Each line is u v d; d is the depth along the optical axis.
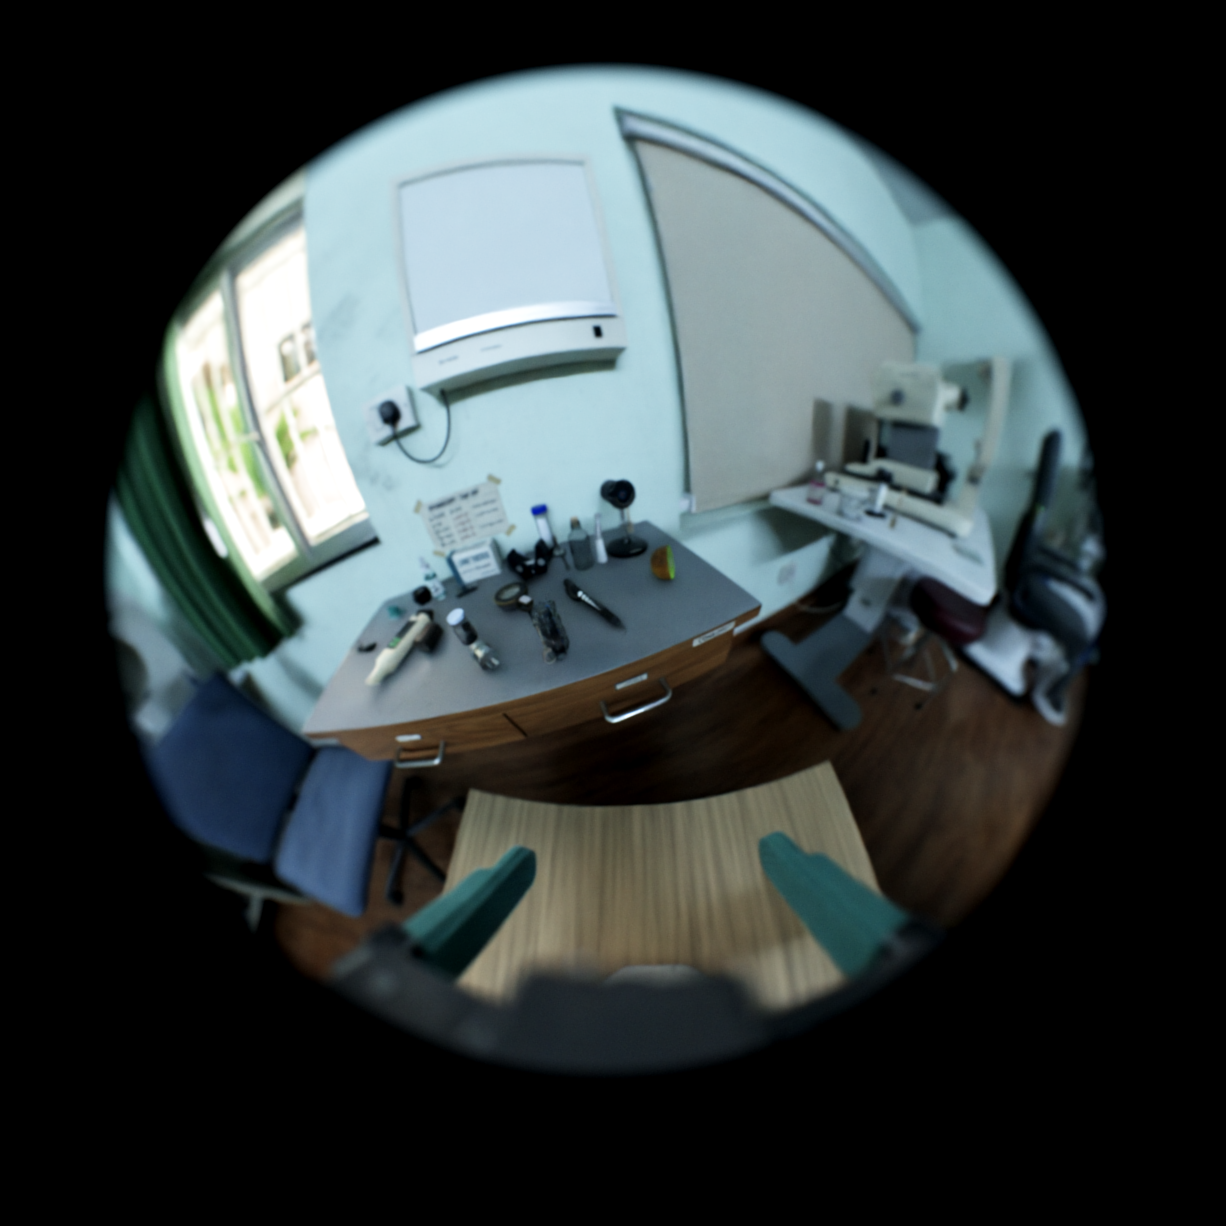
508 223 0.157
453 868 0.159
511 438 0.436
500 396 0.387
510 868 0.053
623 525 0.462
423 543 0.474
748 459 0.699
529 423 0.432
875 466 0.454
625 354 0.406
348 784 0.315
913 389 0.252
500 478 0.469
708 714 0.860
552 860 0.185
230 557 0.186
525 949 0.083
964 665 0.453
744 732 0.753
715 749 0.730
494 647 0.308
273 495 0.316
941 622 0.372
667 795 0.628
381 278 0.163
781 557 0.909
